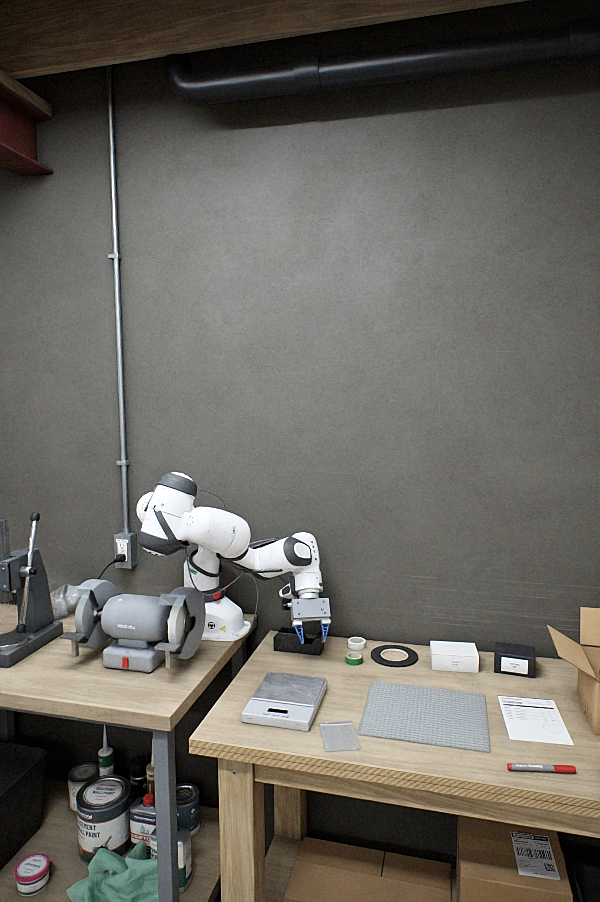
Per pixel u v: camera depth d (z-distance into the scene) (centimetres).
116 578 214.4
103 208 200.3
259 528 198.8
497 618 182.7
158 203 195.3
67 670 162.6
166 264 196.9
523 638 181.4
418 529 185.8
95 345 206.5
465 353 176.8
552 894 147.5
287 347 189.9
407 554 187.4
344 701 155.4
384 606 191.1
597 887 154.6
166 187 194.1
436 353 178.8
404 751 134.0
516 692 159.5
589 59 148.7
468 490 180.8
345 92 177.3
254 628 199.0
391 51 156.4
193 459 202.0
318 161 181.3
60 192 203.6
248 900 145.7
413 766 128.7
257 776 142.6
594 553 173.9
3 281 212.8
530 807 127.2
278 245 187.1
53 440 214.7
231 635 182.6
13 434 218.6
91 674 160.3
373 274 180.9
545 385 172.3
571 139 164.0
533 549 177.9
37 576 178.1
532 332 171.6
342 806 202.1
